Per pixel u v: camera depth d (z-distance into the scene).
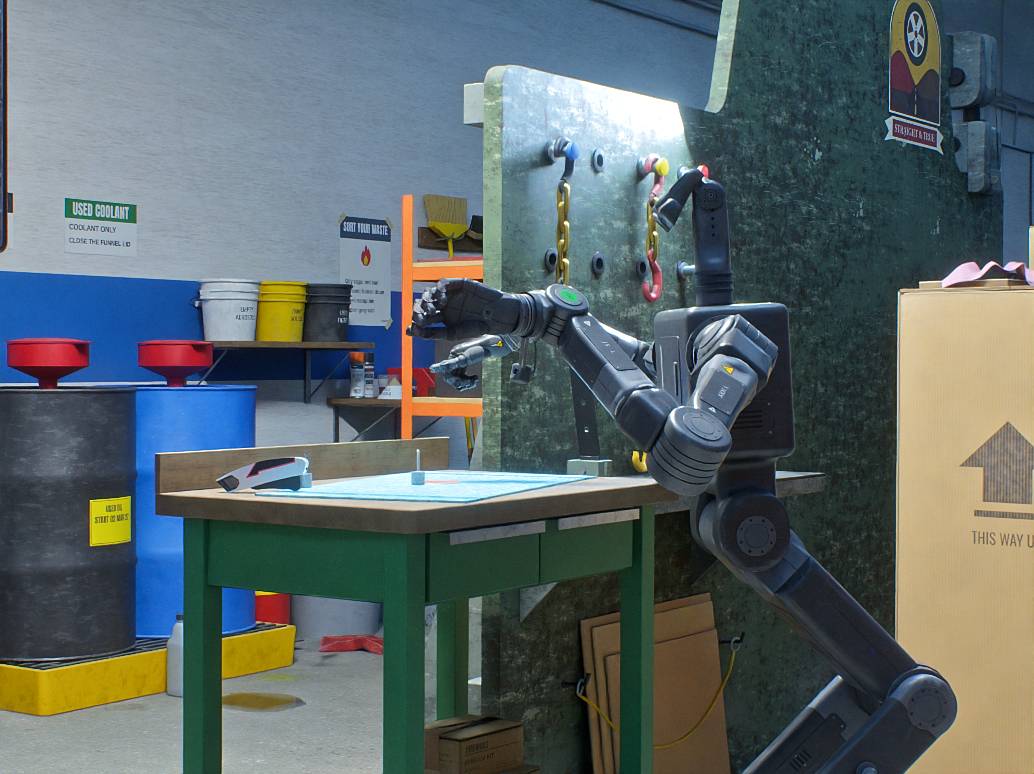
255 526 3.135
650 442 2.502
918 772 4.357
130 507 6.116
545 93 4.052
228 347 7.060
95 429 5.952
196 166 7.273
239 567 3.157
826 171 5.277
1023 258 15.469
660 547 4.505
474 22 8.829
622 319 4.340
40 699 5.748
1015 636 4.203
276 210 7.668
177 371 6.562
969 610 4.272
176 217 7.185
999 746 4.229
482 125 4.038
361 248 8.135
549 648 4.096
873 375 5.577
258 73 7.565
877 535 5.619
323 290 7.552
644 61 10.178
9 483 5.867
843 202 5.378
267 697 6.091
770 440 2.875
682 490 2.484
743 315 2.866
